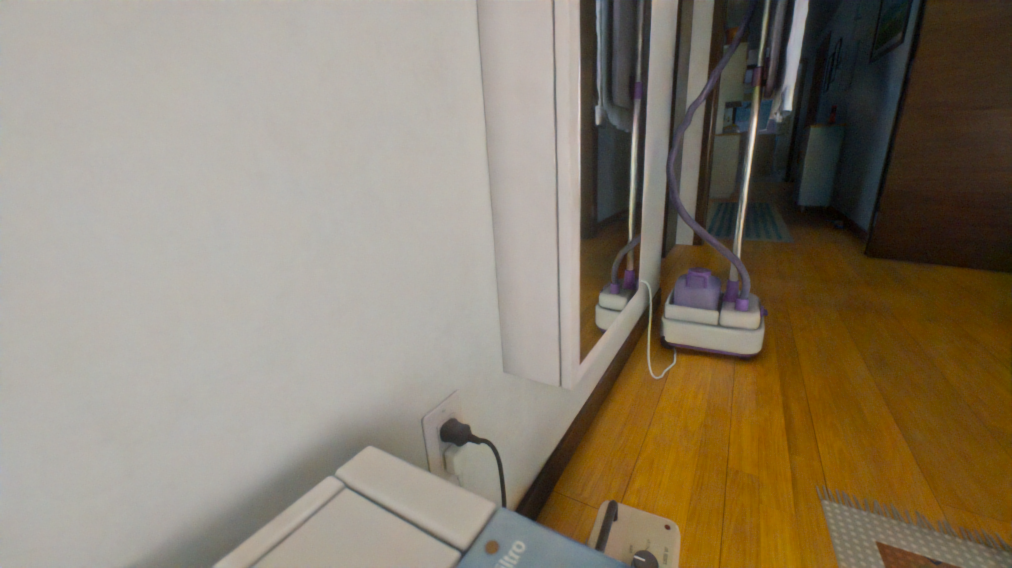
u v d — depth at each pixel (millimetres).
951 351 1323
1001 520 733
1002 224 1997
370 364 386
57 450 206
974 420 997
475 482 586
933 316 1589
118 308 221
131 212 221
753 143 1228
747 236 3131
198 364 258
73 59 196
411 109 394
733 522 760
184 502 260
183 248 244
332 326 344
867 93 3219
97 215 210
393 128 377
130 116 216
